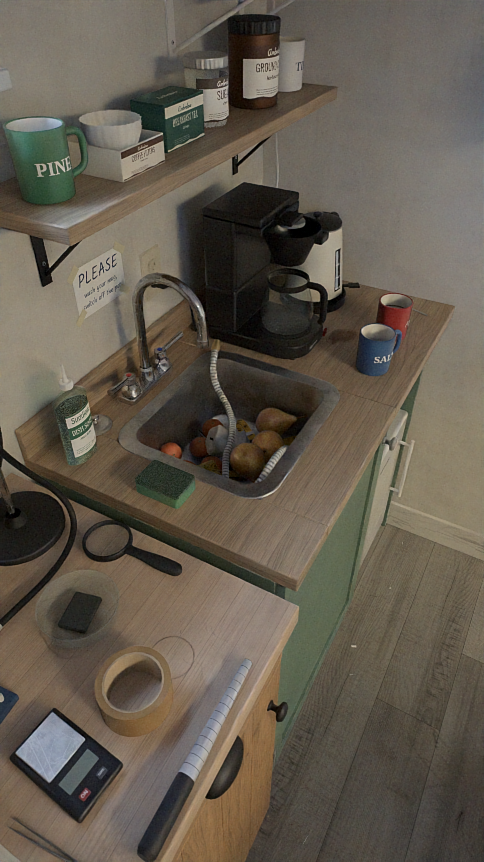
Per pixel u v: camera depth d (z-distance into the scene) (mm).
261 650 878
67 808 715
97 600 927
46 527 1034
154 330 1420
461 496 2000
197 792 739
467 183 1446
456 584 2025
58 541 1032
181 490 1065
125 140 940
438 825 1501
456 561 2097
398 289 1685
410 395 1827
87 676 850
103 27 1028
